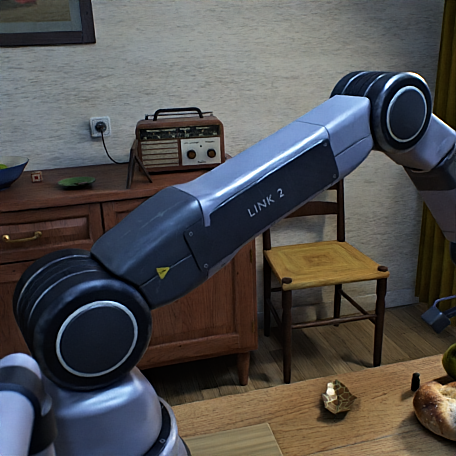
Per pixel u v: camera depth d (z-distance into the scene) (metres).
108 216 1.751
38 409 0.182
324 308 2.645
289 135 0.508
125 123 2.137
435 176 0.607
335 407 0.861
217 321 1.980
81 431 0.422
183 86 2.149
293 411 0.860
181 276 0.449
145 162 1.903
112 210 1.748
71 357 0.403
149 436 0.461
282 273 2.110
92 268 0.429
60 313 0.392
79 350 0.405
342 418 0.839
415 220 2.632
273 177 0.476
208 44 2.122
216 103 2.204
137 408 0.442
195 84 2.158
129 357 0.433
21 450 0.153
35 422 0.182
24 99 2.016
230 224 0.462
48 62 1.997
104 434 0.428
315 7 2.183
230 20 2.115
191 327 1.960
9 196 1.714
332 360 2.314
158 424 0.477
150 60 2.086
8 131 2.037
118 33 2.026
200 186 0.477
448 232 0.685
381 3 2.247
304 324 2.104
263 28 2.157
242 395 0.904
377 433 0.804
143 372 2.284
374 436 0.799
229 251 0.467
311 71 2.263
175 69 2.120
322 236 2.528
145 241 0.430
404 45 2.332
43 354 0.394
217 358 2.364
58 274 0.423
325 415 0.848
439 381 0.920
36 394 0.182
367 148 0.525
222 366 2.304
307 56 2.238
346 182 2.470
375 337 2.193
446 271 2.403
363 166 2.466
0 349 1.801
